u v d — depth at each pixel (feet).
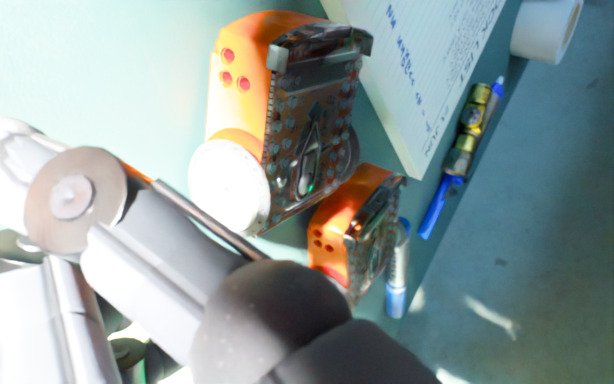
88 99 0.533
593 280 2.038
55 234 0.213
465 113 1.720
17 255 0.257
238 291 0.183
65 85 0.507
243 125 0.641
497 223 2.226
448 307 2.137
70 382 0.190
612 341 1.938
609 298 1.998
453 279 2.178
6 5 0.439
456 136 1.818
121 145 0.588
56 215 0.214
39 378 0.195
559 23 1.883
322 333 0.178
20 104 0.477
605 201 2.149
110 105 0.558
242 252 0.214
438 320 2.126
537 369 1.963
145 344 0.392
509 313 2.067
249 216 0.662
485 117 1.866
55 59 0.490
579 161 2.245
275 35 0.605
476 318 2.091
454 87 1.452
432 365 2.063
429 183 1.734
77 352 0.203
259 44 0.596
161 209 0.217
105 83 0.543
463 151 1.742
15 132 0.252
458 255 2.213
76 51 0.505
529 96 2.433
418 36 1.104
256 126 0.631
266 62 0.597
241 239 0.216
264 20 0.641
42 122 0.500
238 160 0.636
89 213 0.212
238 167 0.648
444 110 1.448
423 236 1.835
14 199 0.230
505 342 2.028
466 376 2.015
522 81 2.474
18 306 0.234
